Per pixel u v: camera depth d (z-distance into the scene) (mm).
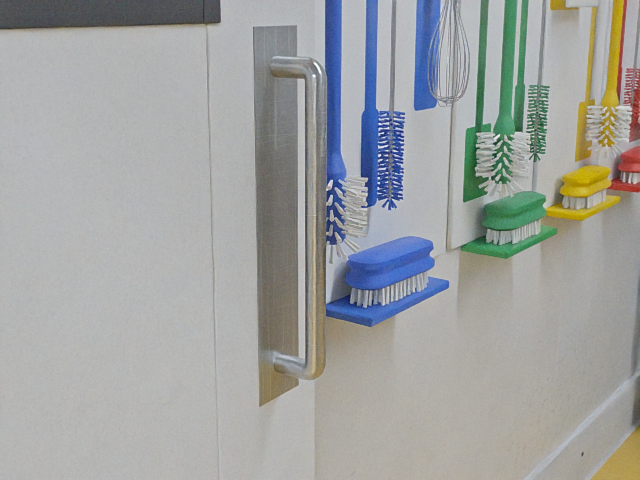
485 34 1684
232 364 934
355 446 1557
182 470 895
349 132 1377
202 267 874
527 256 2035
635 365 2863
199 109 838
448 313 1764
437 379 1769
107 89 746
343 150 1372
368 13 1370
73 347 758
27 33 676
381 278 1378
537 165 1976
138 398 830
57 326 741
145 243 808
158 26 782
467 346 1855
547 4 1891
